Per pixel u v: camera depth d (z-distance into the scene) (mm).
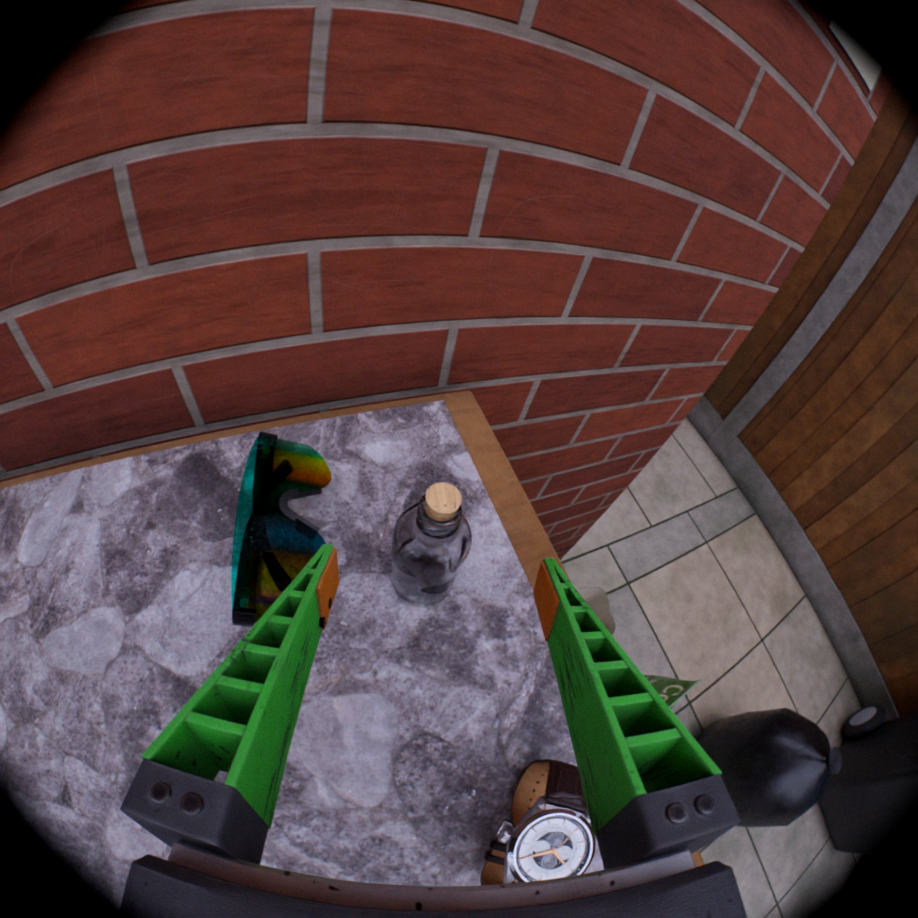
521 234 270
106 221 144
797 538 1333
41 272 138
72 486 217
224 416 298
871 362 938
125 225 152
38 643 147
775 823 523
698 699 984
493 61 158
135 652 171
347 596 227
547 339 376
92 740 130
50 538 189
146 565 204
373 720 186
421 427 320
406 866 138
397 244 244
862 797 574
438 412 334
